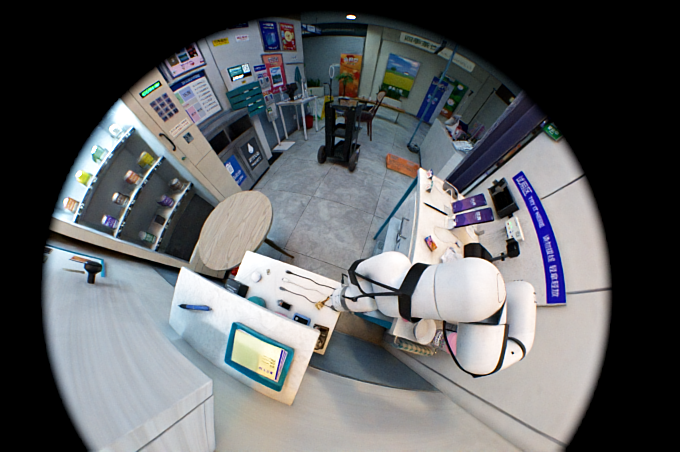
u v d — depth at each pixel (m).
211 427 0.058
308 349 0.196
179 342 0.177
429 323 0.334
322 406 0.214
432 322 0.323
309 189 1.298
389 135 1.460
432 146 0.915
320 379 0.318
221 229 0.557
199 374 0.061
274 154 1.356
